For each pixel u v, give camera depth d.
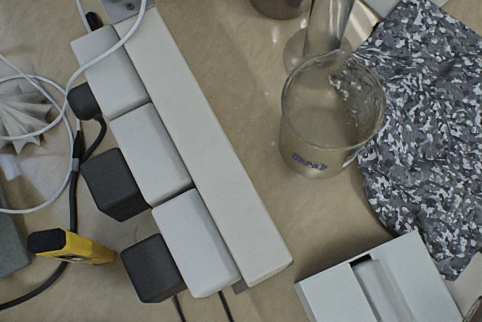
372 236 0.565
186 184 0.427
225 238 0.398
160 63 0.435
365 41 0.622
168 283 0.420
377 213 0.561
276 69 0.617
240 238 0.397
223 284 0.417
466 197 0.543
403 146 0.560
